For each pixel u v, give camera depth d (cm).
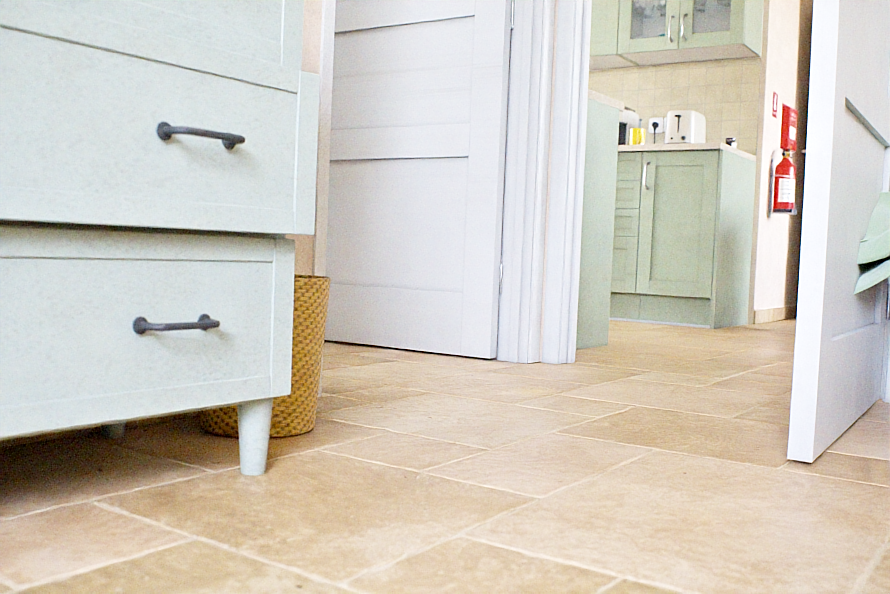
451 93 278.2
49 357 95.5
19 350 92.6
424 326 284.0
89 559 89.8
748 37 457.3
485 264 271.4
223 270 114.9
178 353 109.8
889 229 178.5
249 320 119.2
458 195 277.6
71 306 97.4
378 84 293.3
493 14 267.9
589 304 320.9
